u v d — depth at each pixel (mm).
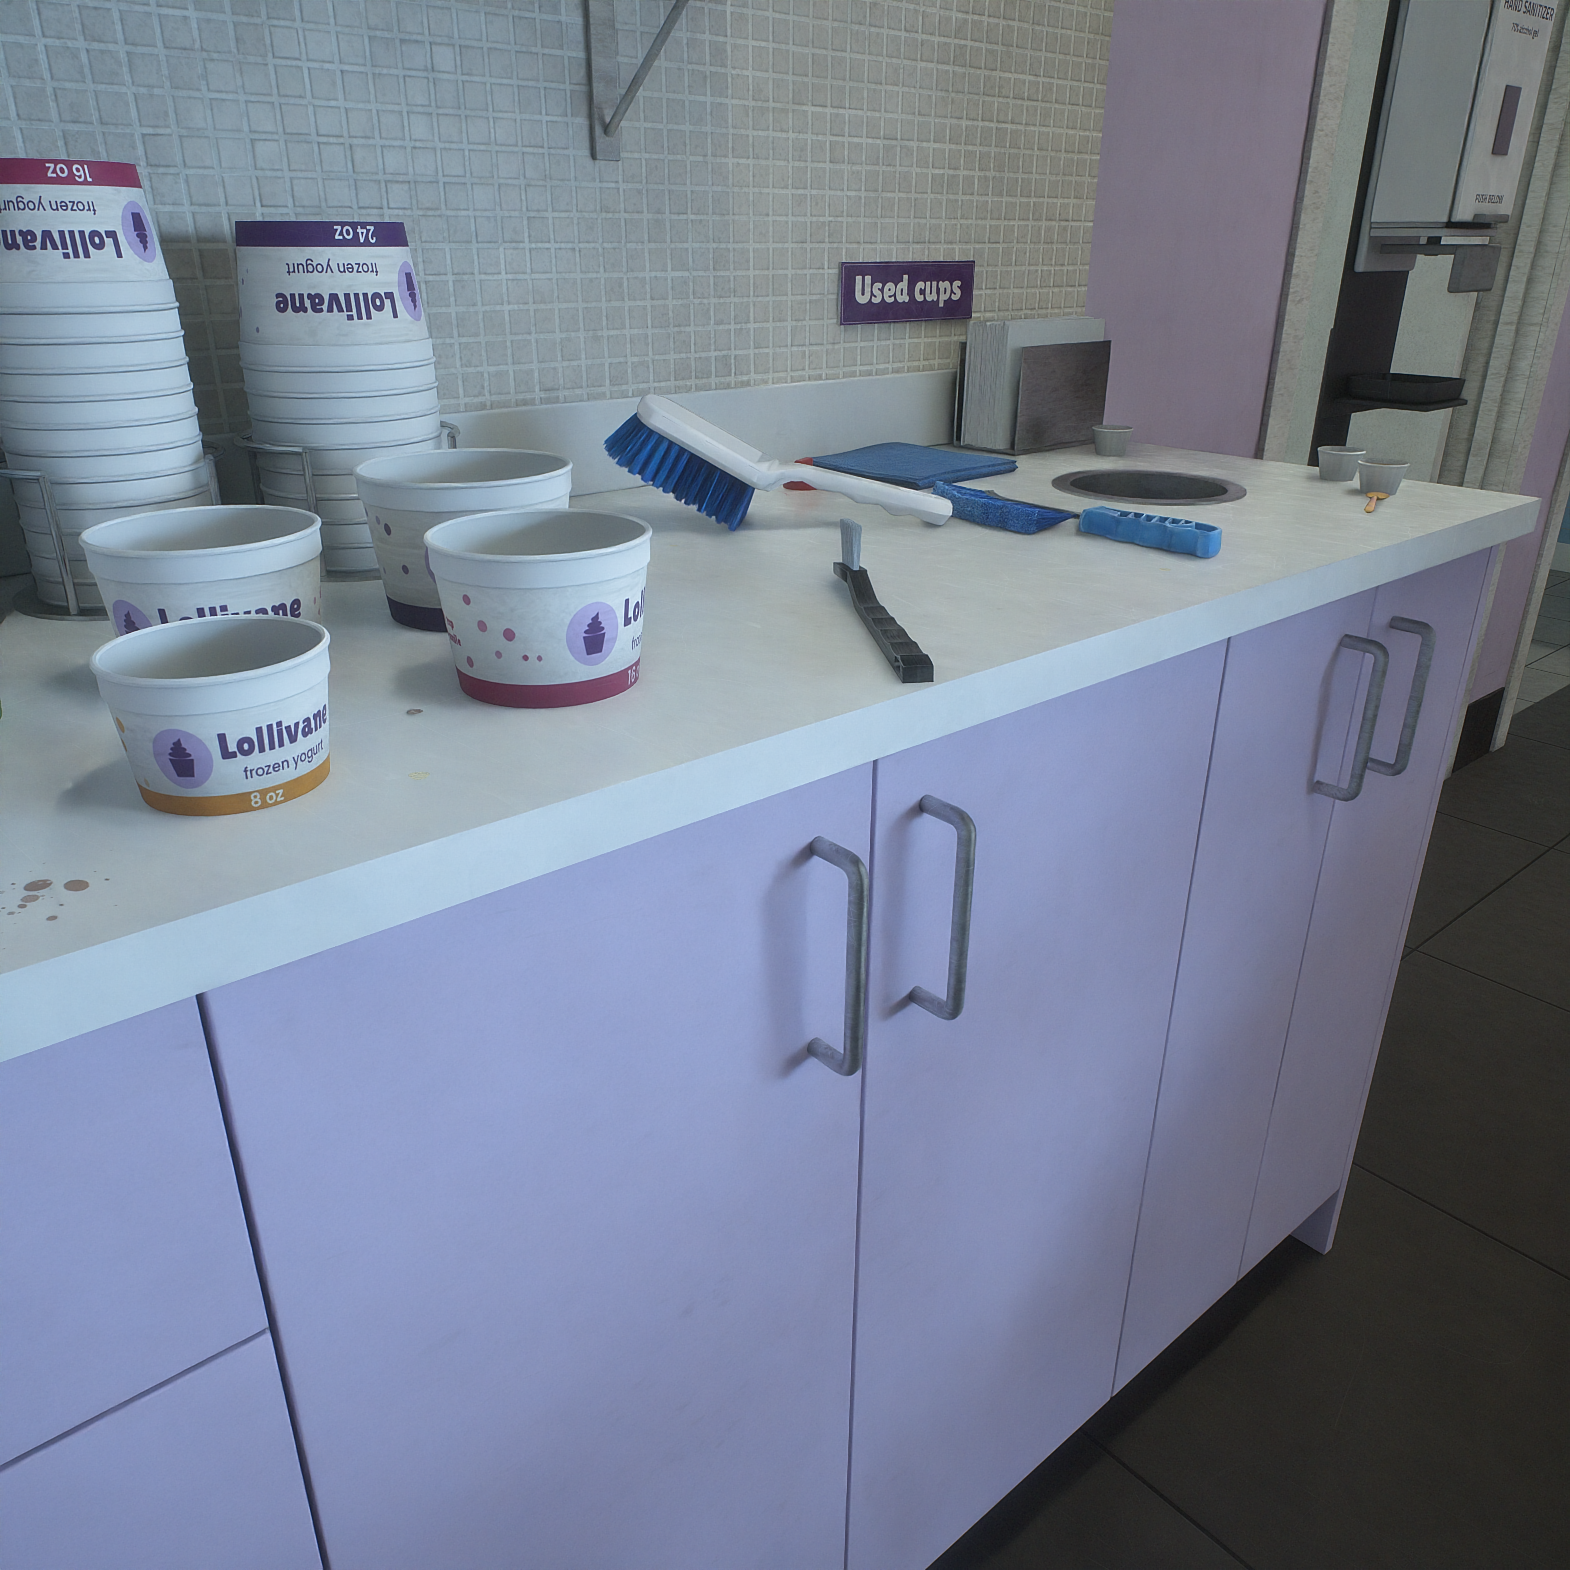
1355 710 1051
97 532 622
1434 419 2529
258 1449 540
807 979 685
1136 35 1411
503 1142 577
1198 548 891
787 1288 766
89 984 405
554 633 587
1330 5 1622
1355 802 1113
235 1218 497
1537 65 1234
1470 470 2538
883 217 1254
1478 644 2662
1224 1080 1115
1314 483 1174
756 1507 822
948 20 1230
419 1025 526
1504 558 2638
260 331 787
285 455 813
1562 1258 1478
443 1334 590
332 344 784
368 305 788
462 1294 590
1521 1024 1919
